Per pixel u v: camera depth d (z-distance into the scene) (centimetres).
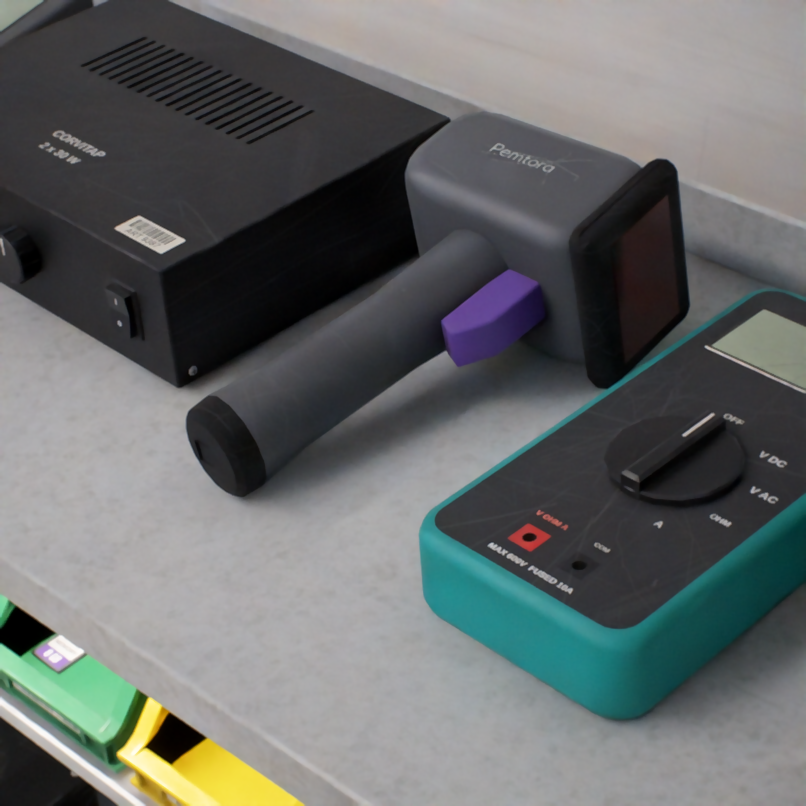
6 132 77.7
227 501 66.7
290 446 66.1
